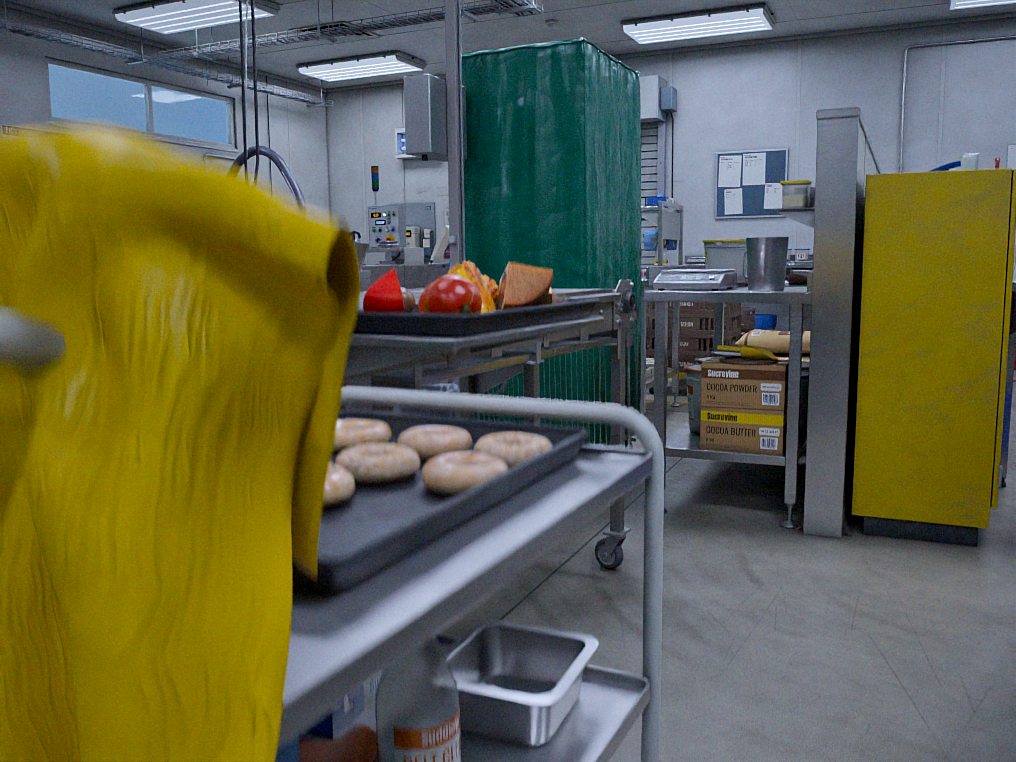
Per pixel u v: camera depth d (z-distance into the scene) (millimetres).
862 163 3173
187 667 337
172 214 341
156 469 336
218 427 353
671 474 3891
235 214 329
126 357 349
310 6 6849
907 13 7214
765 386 3101
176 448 340
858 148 2908
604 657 2116
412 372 1927
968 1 6572
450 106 3207
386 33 7715
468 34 7794
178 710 335
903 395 2889
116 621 327
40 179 376
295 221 325
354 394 1184
